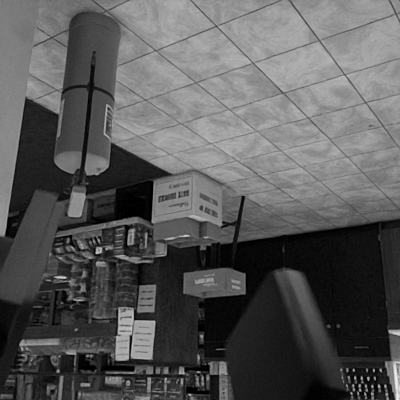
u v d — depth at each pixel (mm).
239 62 2318
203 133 2995
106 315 3859
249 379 123
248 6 1970
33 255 95
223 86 2511
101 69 1957
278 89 2526
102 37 2001
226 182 3731
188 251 4241
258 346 124
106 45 2002
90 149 1839
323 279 4667
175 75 2429
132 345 3810
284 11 1992
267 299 128
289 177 3614
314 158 3298
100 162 1877
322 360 104
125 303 3777
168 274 3967
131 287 3859
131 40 2184
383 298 4330
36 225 104
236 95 2588
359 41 2158
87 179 3717
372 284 4414
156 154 3290
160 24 2081
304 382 101
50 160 3403
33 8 1757
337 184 3723
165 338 3805
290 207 4238
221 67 2359
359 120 2808
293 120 2823
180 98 2627
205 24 2075
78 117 1868
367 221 4561
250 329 132
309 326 112
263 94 2573
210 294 3949
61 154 1842
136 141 3115
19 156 3352
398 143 3067
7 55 1630
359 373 4330
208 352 5107
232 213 4423
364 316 4374
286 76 2417
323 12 1993
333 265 4653
